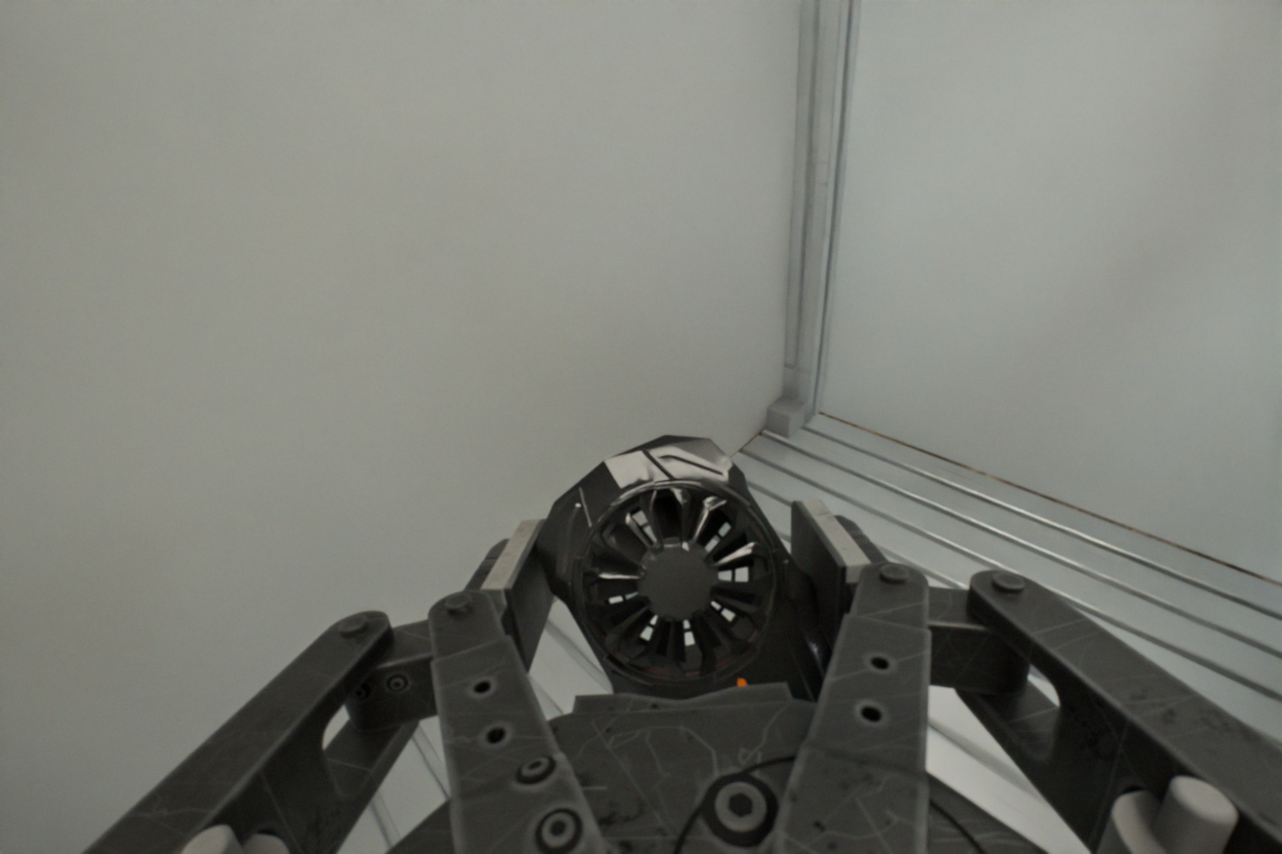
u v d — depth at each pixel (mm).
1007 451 495
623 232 351
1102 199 346
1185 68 284
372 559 299
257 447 230
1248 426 344
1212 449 367
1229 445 358
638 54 303
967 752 318
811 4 387
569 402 375
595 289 352
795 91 433
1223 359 338
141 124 163
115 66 153
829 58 400
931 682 83
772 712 61
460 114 242
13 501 172
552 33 259
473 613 87
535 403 351
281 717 64
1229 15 261
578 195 312
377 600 312
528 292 313
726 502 115
